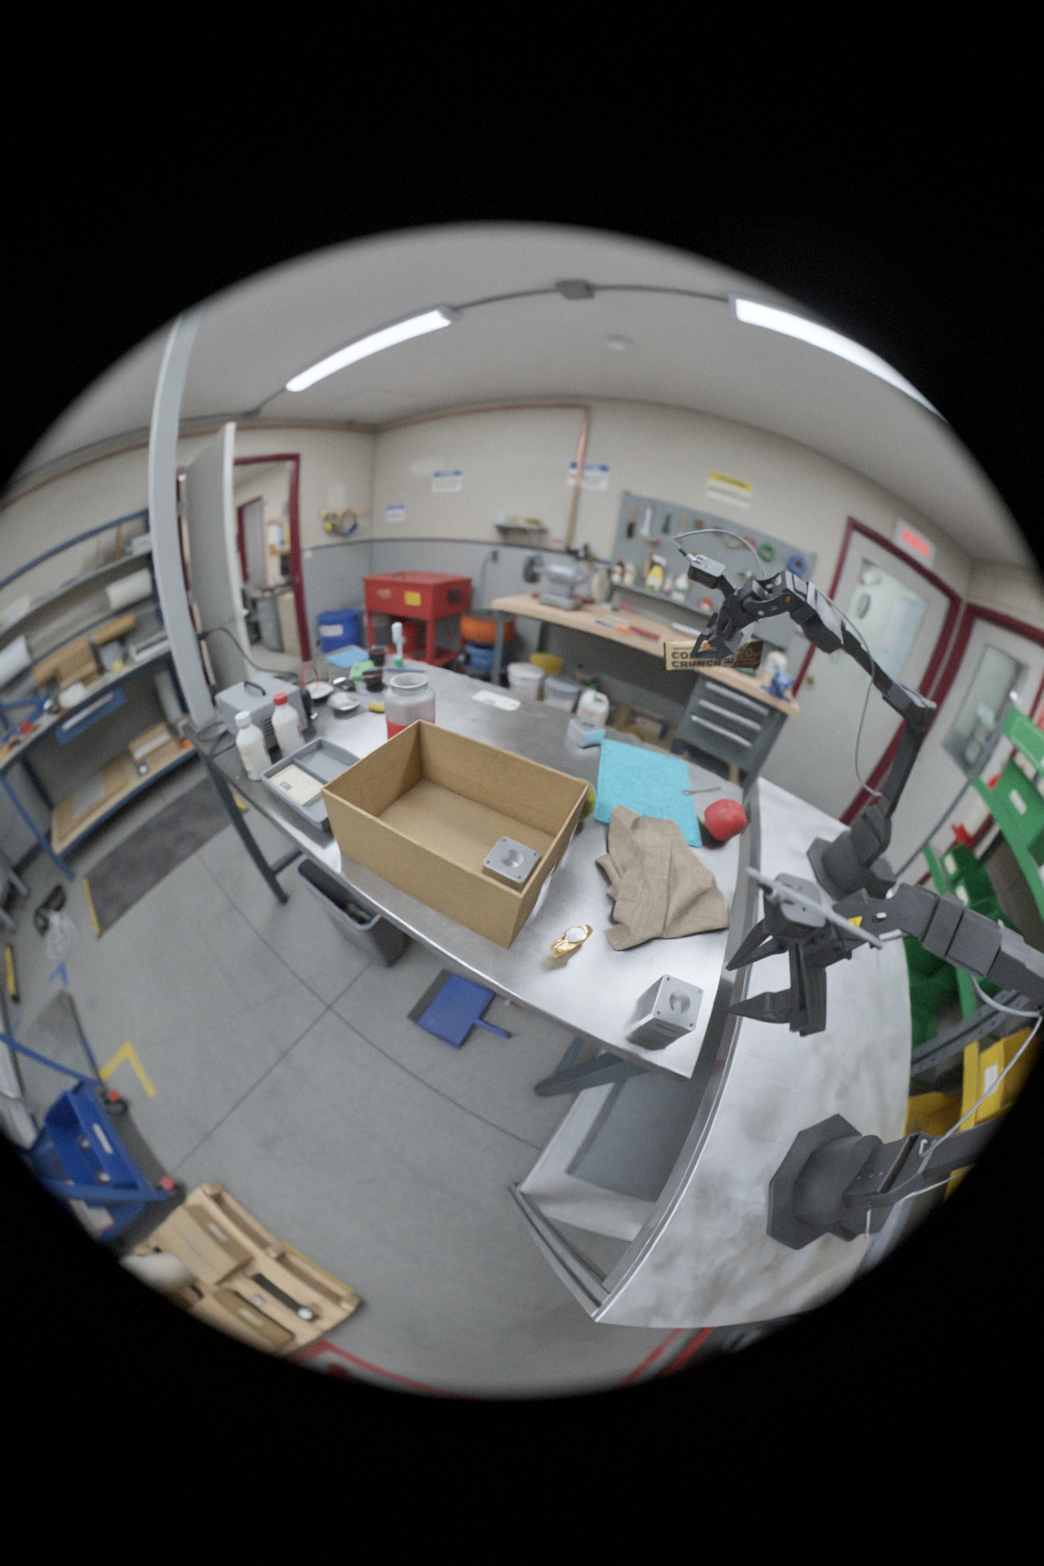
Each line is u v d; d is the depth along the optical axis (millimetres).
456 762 608
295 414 1304
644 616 2177
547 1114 919
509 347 752
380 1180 688
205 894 1342
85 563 815
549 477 1838
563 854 564
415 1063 1018
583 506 1884
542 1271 461
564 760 771
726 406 836
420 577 2473
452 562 2646
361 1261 429
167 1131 552
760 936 294
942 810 992
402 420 1861
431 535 2561
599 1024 385
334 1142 757
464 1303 342
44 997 607
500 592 2624
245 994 1070
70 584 702
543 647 2700
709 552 1644
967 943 85
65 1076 398
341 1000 1143
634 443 1409
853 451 532
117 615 1258
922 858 1098
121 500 771
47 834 1201
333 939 1318
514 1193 632
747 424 928
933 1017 516
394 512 2548
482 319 497
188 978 1040
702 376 637
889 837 430
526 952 453
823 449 716
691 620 2012
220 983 1071
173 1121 596
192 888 1347
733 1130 258
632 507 1697
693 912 503
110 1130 331
